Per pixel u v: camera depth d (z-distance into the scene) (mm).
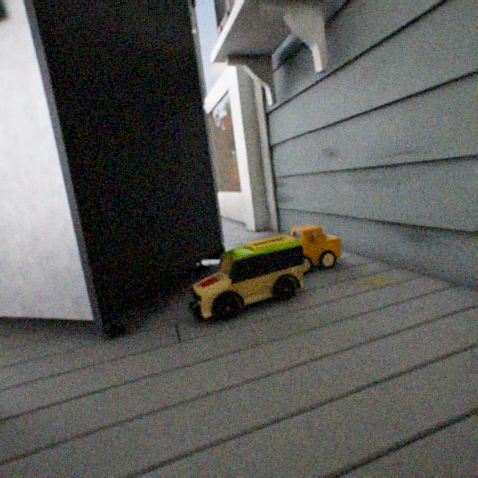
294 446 319
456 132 610
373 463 291
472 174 599
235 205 2055
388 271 791
